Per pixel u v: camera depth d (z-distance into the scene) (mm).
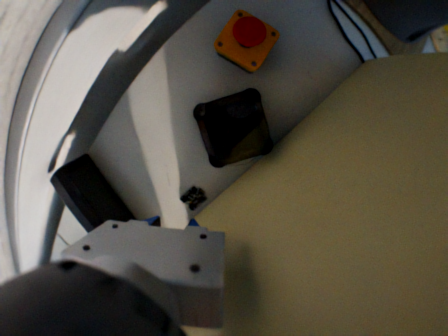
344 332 57
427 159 76
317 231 123
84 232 387
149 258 110
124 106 283
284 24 236
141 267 87
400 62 155
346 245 96
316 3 217
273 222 171
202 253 124
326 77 266
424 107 95
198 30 242
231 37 206
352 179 129
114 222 158
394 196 87
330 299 78
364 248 84
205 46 252
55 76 122
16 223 176
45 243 469
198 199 342
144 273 84
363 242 88
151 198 345
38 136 153
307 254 115
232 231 215
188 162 320
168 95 279
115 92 344
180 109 288
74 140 320
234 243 194
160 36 307
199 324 95
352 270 81
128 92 274
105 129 296
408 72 132
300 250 123
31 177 179
